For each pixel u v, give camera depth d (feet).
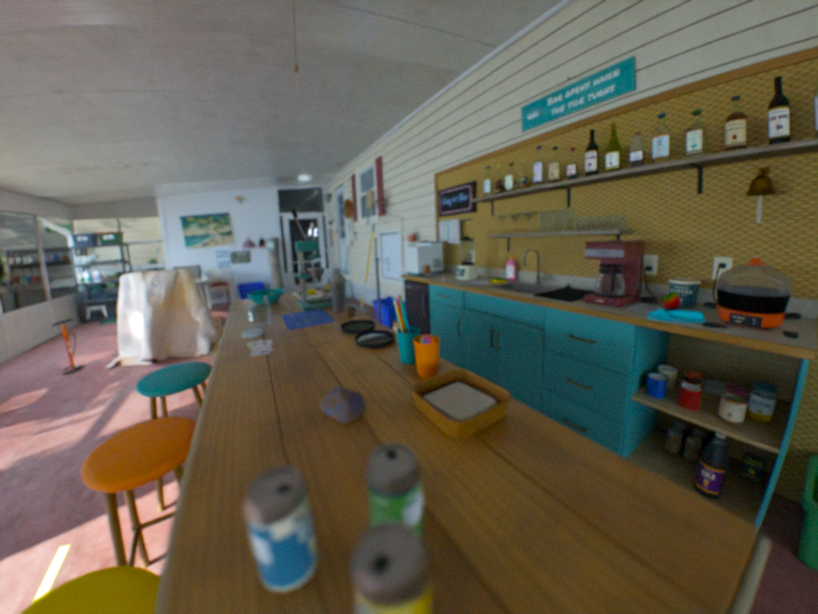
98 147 9.406
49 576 2.817
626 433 4.230
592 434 4.639
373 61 7.376
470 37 6.786
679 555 0.878
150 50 5.413
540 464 1.419
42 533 3.397
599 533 1.025
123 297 10.677
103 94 6.465
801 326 2.942
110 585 1.416
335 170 19.960
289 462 1.532
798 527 2.887
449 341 8.141
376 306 14.268
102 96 6.535
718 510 1.012
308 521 0.935
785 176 3.296
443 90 9.510
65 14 3.897
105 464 2.457
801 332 2.774
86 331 14.599
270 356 3.072
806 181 3.104
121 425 6.319
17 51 4.243
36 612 1.164
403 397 2.157
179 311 11.464
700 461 3.522
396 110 10.912
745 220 3.766
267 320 4.584
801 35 2.862
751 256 3.747
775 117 3.071
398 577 0.643
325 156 16.018
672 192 4.570
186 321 11.503
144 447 2.736
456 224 9.427
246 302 6.162
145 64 5.806
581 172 5.377
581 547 0.979
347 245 21.179
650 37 4.498
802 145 2.778
